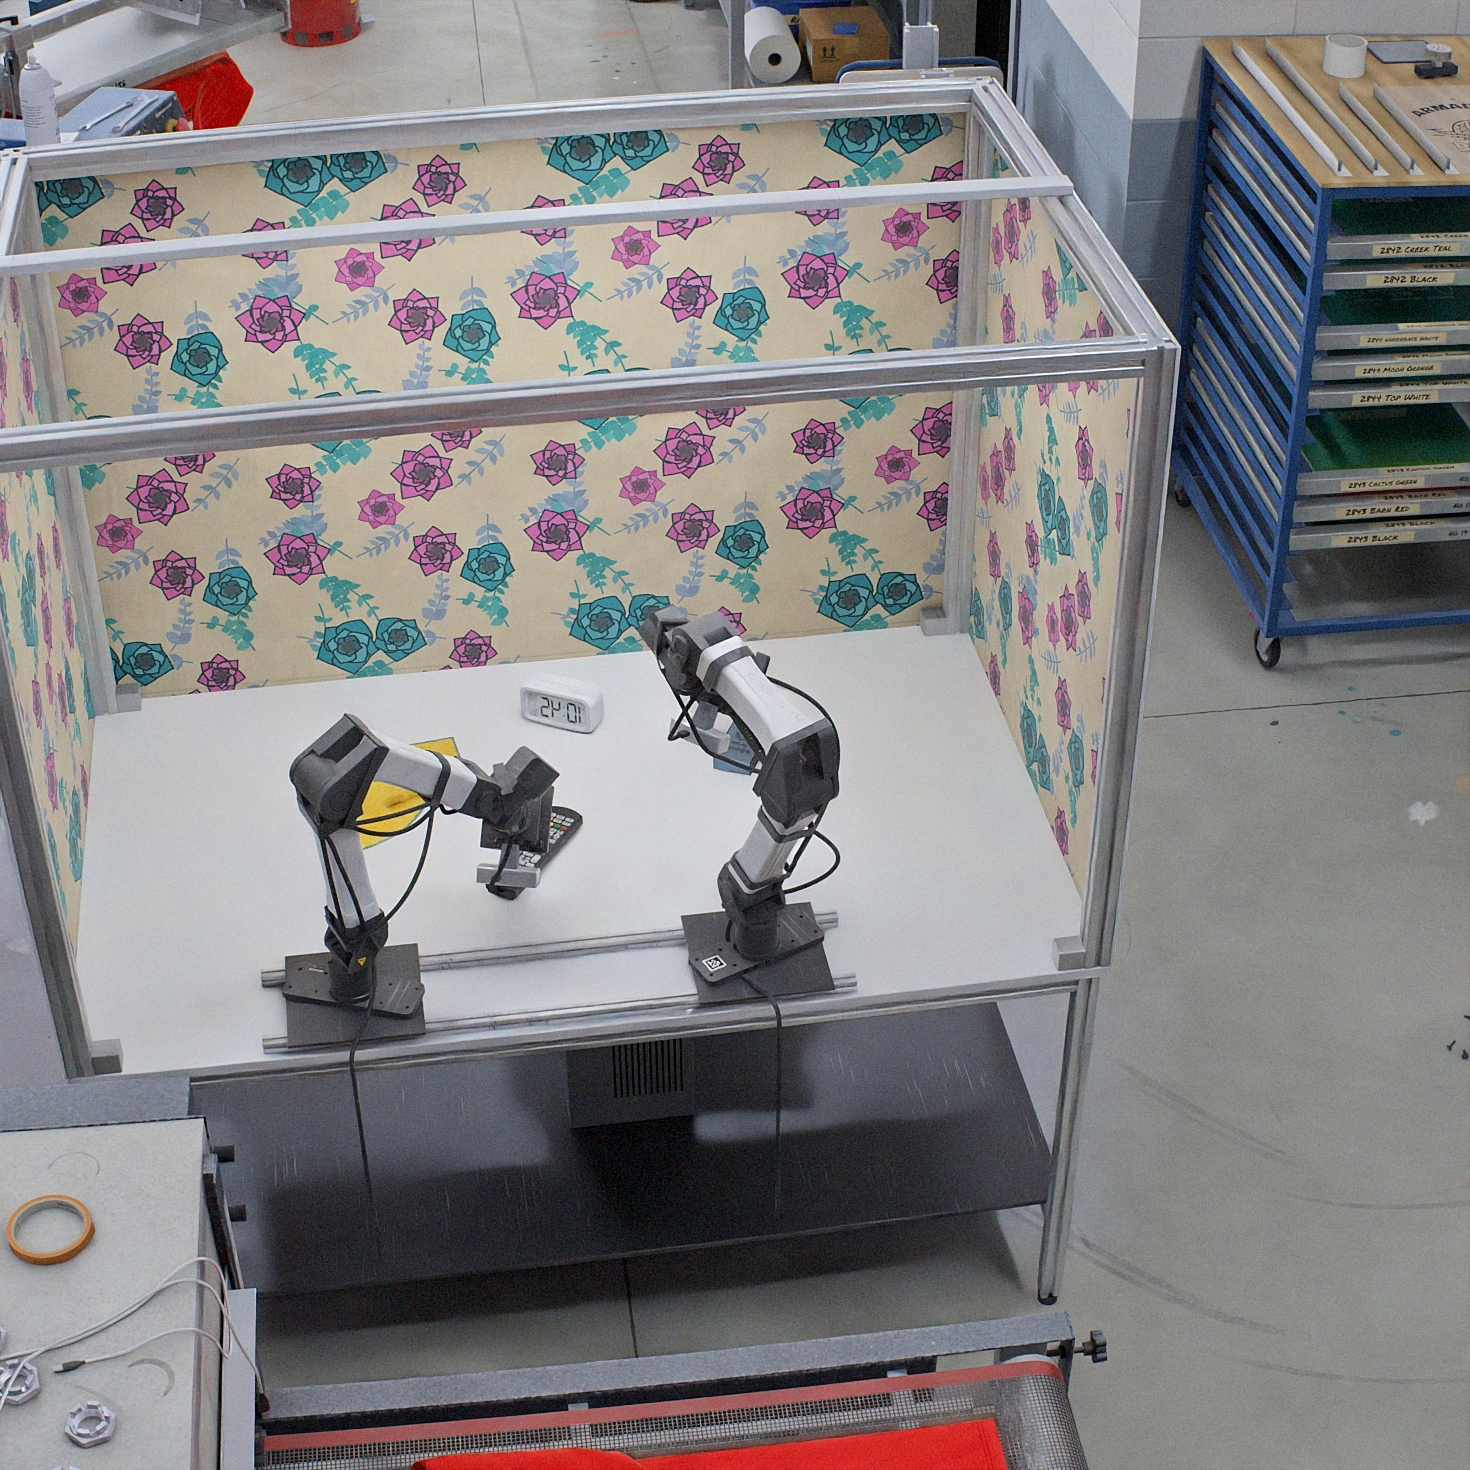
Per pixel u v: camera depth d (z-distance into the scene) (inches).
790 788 129.91
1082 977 142.95
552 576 164.80
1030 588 152.89
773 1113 162.71
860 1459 111.70
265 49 350.14
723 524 164.63
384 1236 153.68
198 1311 98.28
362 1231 154.01
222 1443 99.23
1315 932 190.95
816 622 170.39
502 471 159.59
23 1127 106.21
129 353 150.36
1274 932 191.02
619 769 158.48
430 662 167.15
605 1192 156.90
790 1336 158.54
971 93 147.84
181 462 155.32
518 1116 162.50
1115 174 228.96
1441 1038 180.82
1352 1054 179.61
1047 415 144.76
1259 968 187.59
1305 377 200.30
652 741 160.93
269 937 145.08
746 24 318.34
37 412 148.21
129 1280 98.56
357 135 143.11
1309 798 204.95
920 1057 167.00
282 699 164.88
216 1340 97.41
